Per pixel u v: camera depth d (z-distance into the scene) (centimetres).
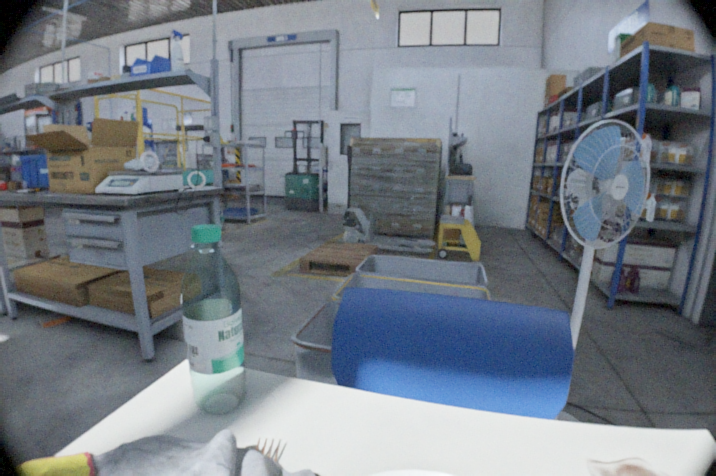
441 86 599.0
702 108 233.3
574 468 32.3
